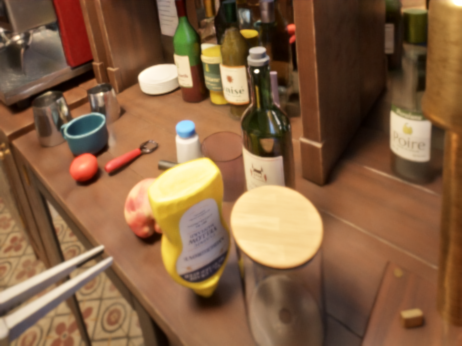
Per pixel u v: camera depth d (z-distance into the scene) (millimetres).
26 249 1579
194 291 443
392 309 380
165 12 1124
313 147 568
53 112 819
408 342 349
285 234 341
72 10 1138
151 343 513
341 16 595
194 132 646
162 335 501
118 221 575
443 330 354
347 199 547
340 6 587
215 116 854
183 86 935
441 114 240
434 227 478
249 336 385
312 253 318
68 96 1112
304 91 558
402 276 412
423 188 546
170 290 449
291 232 342
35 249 1429
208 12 851
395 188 554
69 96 1111
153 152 747
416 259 439
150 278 469
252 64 433
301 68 549
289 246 328
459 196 316
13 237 1660
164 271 476
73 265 327
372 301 400
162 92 1005
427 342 347
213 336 390
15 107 1091
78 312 969
